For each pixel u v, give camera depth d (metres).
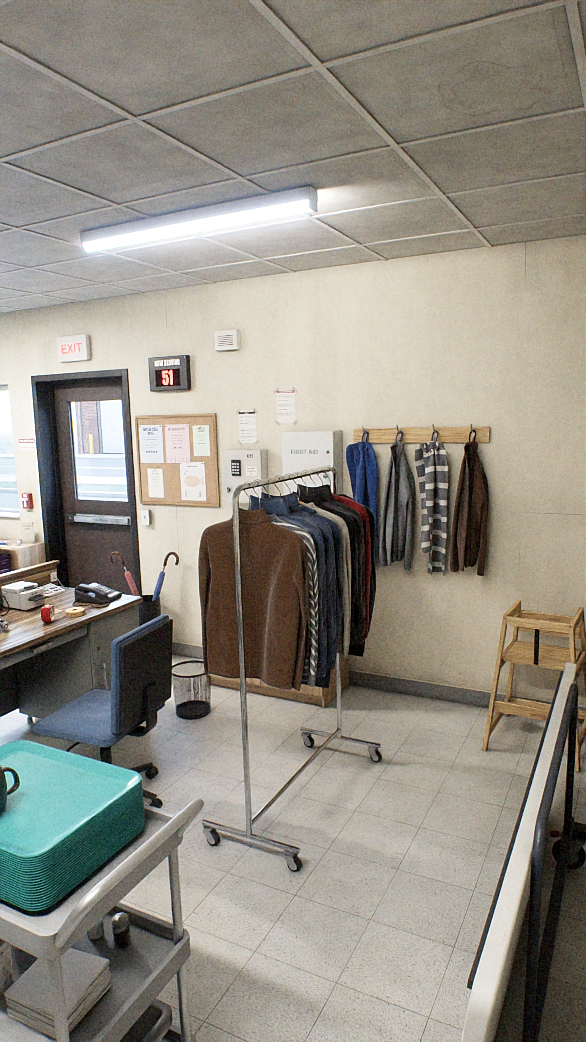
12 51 1.569
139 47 1.588
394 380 4.039
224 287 4.474
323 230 3.281
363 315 4.066
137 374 4.912
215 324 4.548
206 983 2.120
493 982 1.219
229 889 2.556
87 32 1.515
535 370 3.667
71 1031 1.417
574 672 2.670
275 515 2.649
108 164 2.334
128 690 2.840
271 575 2.631
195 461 4.778
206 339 4.598
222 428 4.646
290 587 2.566
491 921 1.372
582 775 3.280
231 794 3.213
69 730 2.928
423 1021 1.959
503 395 3.764
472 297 3.760
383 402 4.091
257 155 2.298
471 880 2.565
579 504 3.666
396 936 2.297
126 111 1.922
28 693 3.936
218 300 4.510
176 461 4.854
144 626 2.965
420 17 1.494
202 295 4.561
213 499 4.756
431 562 3.999
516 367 3.710
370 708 4.116
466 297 3.775
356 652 3.310
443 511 3.934
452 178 2.575
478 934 2.292
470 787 3.212
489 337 3.751
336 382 4.211
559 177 2.563
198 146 2.204
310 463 4.211
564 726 2.066
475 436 3.821
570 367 3.583
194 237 3.327
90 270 4.006
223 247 3.561
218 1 1.416
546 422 3.681
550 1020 1.944
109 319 4.956
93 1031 1.417
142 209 2.861
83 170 2.381
